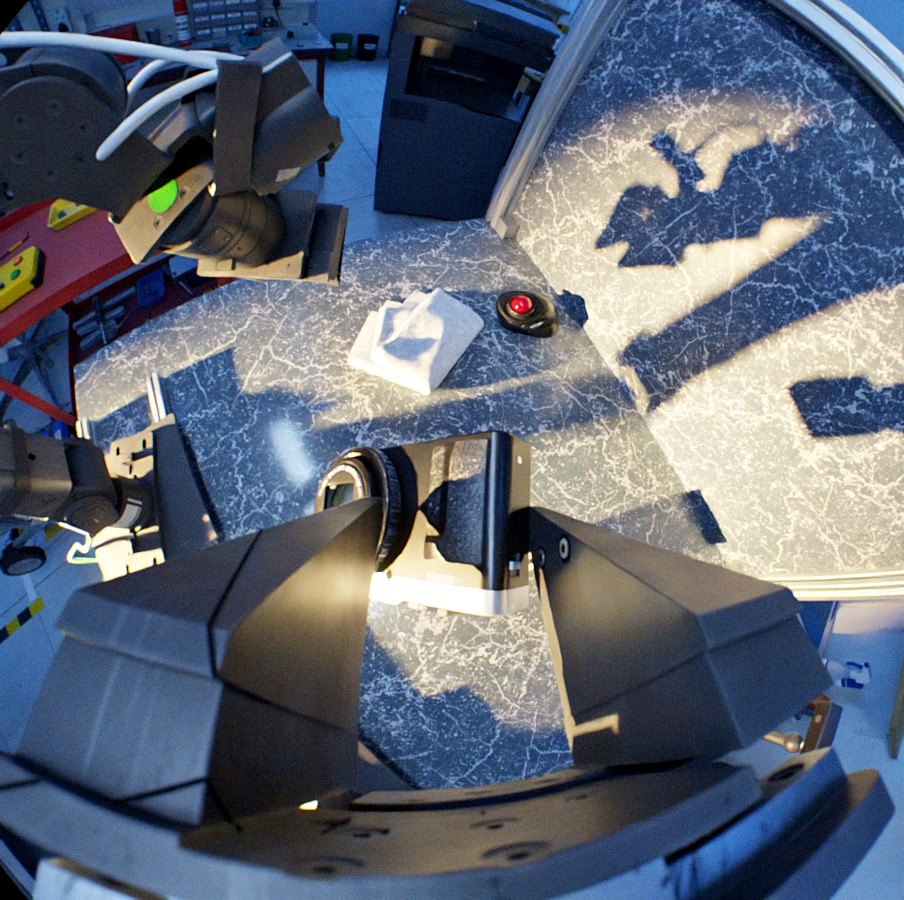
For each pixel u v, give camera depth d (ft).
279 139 0.300
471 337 1.692
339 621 0.182
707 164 1.050
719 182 1.066
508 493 0.359
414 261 1.717
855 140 0.593
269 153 0.307
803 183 0.830
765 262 1.130
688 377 1.751
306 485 1.179
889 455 1.050
